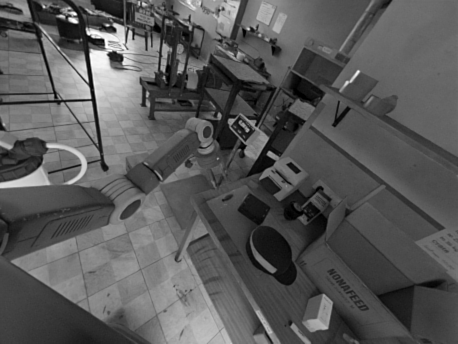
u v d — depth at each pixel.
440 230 0.775
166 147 0.509
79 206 0.293
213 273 1.218
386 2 2.364
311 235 0.986
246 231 0.853
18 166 0.867
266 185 1.017
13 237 0.216
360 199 0.980
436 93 0.709
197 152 0.649
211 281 1.180
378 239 0.783
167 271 1.320
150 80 2.455
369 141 0.900
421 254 0.700
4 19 2.668
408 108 0.775
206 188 1.904
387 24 0.772
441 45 0.677
